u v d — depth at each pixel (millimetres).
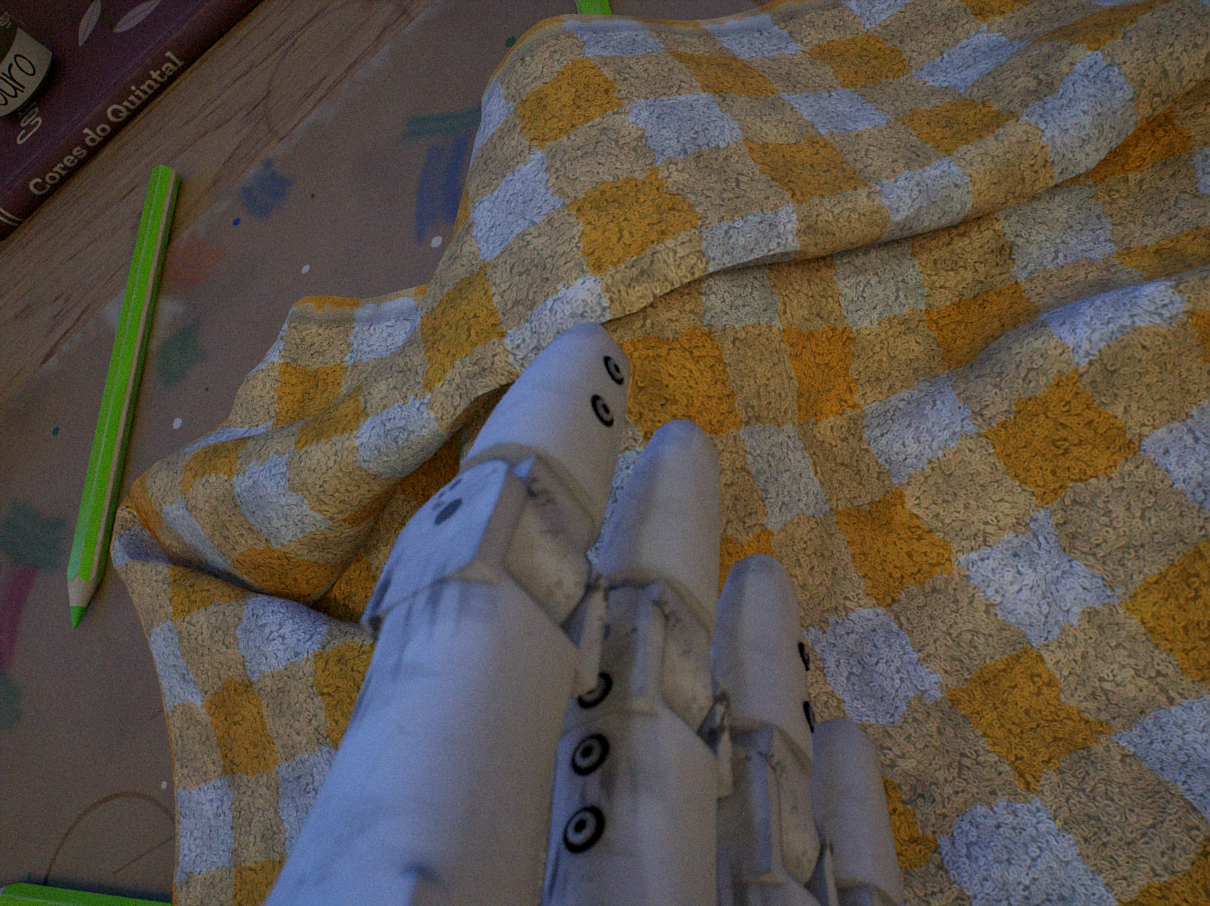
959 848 131
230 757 197
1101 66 169
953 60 204
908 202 167
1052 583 160
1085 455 156
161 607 204
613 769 62
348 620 210
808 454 175
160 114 339
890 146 179
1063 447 156
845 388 185
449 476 207
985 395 162
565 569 65
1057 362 154
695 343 161
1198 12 163
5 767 256
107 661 253
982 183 170
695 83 187
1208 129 175
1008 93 181
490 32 278
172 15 333
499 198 180
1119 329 149
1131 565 152
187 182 317
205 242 300
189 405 275
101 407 278
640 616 74
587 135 175
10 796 251
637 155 169
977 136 177
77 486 284
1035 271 180
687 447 101
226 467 198
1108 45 170
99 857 231
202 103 330
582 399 80
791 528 163
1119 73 167
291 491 184
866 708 149
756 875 70
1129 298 150
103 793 238
